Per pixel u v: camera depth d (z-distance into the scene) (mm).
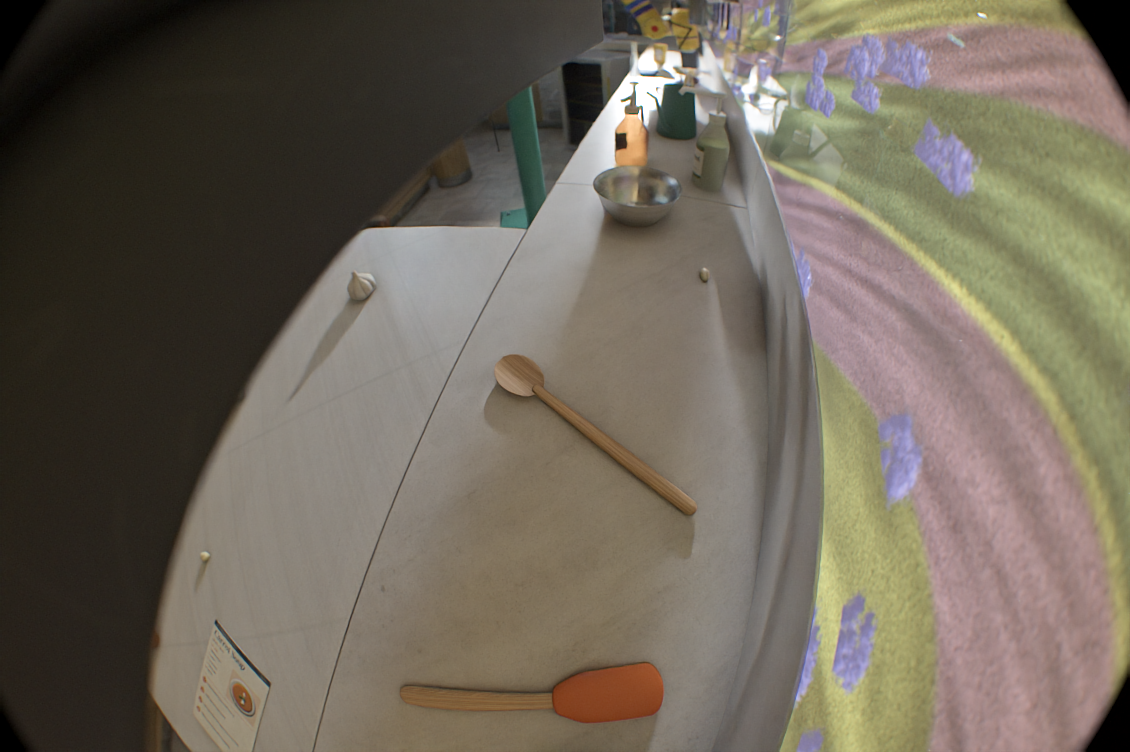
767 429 390
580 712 253
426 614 324
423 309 551
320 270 66
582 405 434
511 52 109
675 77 1270
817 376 287
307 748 226
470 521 375
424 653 302
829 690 131
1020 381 63
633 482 380
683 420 410
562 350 479
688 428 404
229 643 289
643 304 507
